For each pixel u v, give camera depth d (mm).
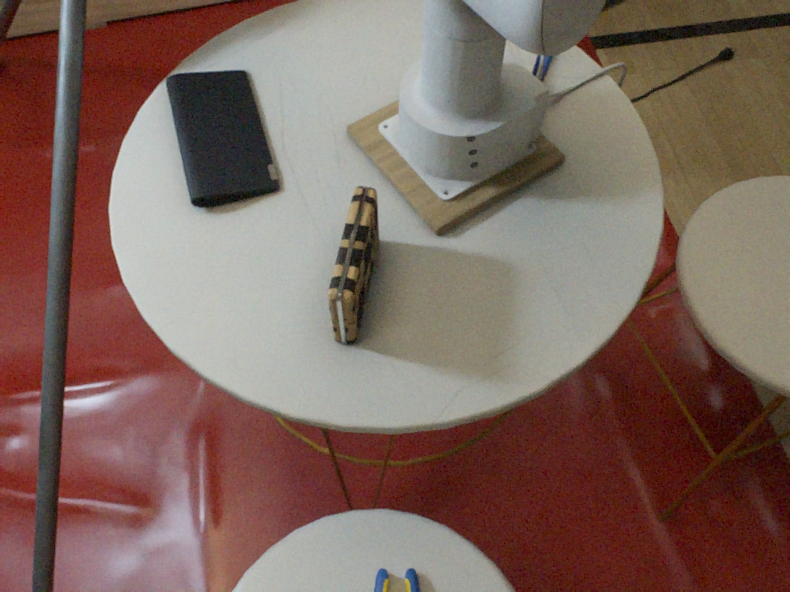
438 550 860
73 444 1401
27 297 1565
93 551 1302
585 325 717
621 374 1470
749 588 1267
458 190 780
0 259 1614
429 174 789
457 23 640
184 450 1394
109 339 1514
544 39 553
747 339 998
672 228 1649
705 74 1894
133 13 1980
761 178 1139
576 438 1403
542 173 809
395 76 890
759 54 1931
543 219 782
